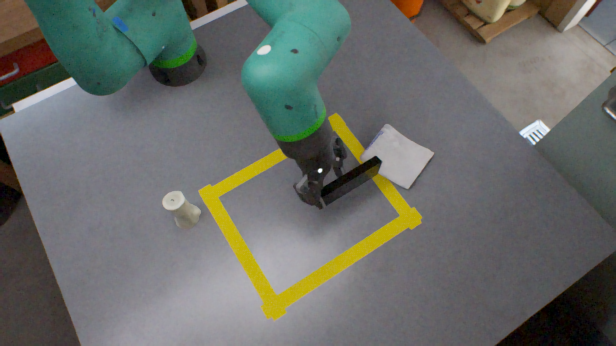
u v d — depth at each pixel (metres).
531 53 2.214
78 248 0.909
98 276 0.884
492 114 1.041
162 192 0.962
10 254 1.791
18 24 1.174
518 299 0.858
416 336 0.830
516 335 1.641
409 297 0.861
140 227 0.928
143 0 0.873
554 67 2.175
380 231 0.919
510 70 2.170
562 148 1.139
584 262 0.888
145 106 1.060
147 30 0.875
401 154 0.990
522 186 0.961
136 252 0.905
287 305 0.856
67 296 0.868
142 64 0.911
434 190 0.959
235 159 0.995
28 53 1.254
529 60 2.195
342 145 0.802
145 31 0.873
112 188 0.967
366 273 0.882
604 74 2.154
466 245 0.905
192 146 1.011
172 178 0.976
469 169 0.980
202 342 0.829
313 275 0.881
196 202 0.951
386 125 1.013
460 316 0.845
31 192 0.965
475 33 2.226
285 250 0.904
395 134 1.006
